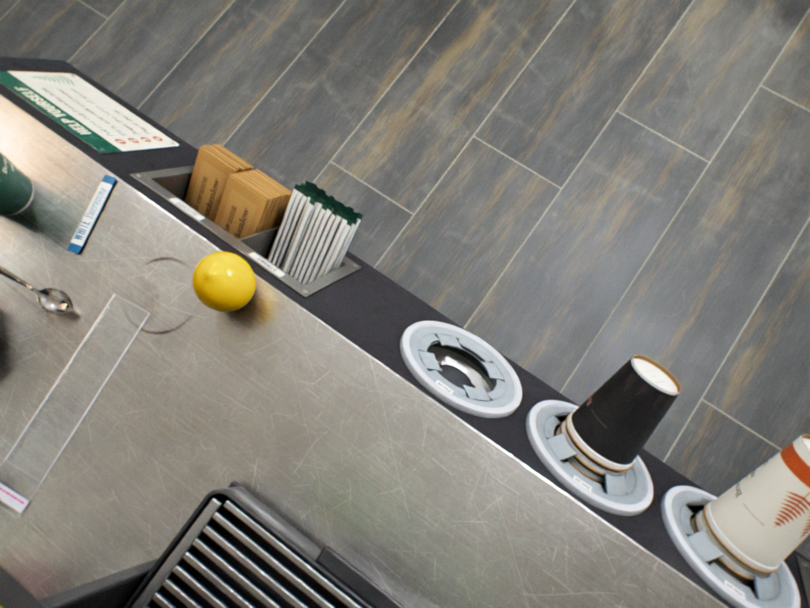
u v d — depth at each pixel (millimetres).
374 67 1825
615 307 1603
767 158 1688
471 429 612
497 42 1826
